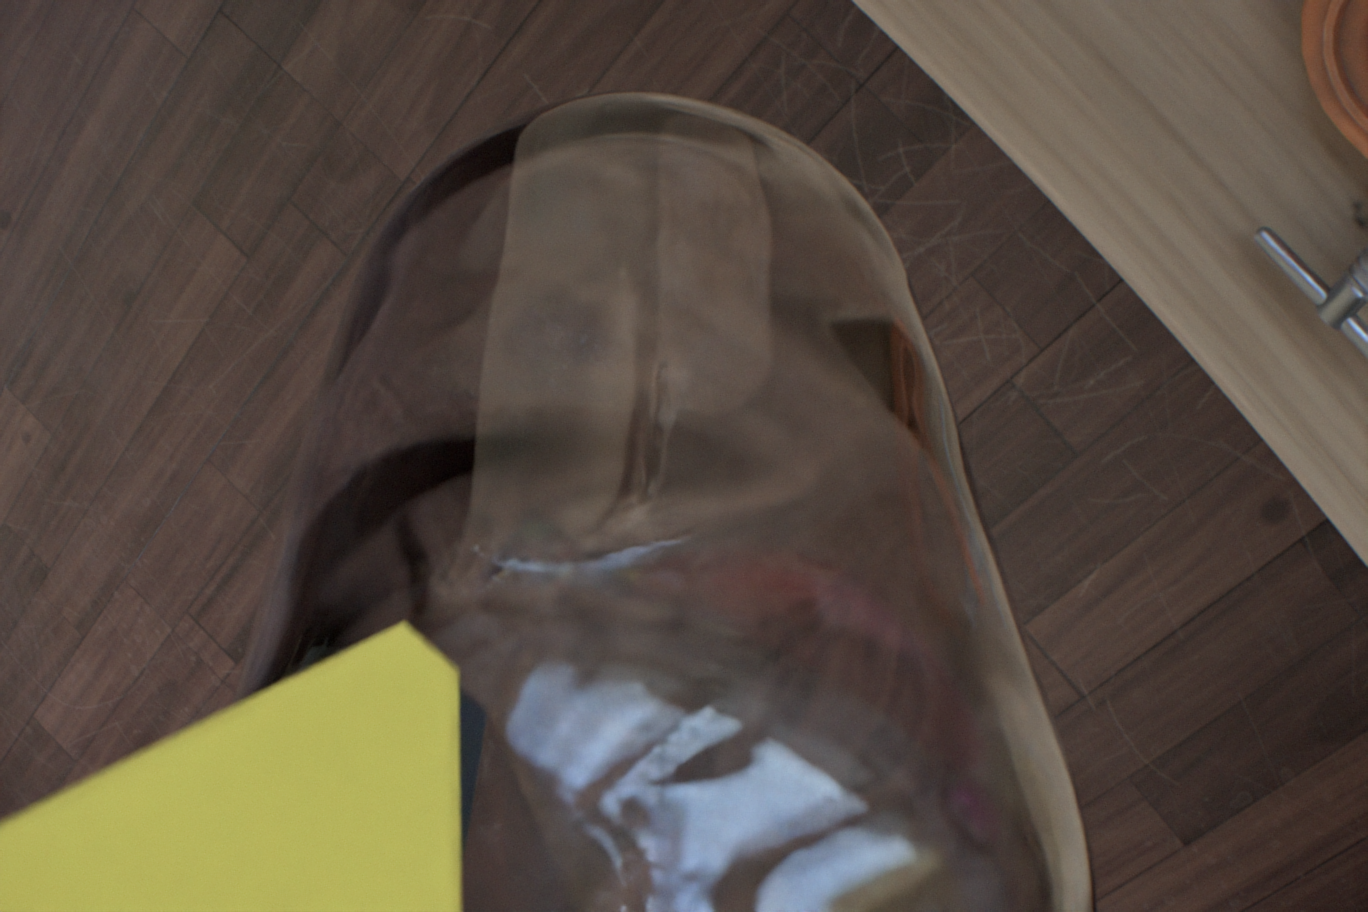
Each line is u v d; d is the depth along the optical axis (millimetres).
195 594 1685
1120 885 1310
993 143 1069
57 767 1941
